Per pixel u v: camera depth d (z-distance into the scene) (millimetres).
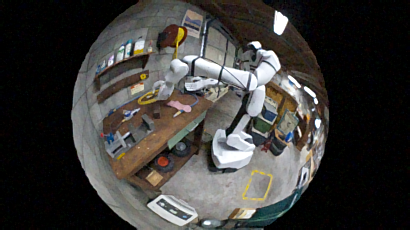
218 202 662
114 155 222
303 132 991
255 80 325
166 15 322
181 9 323
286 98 1228
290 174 566
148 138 397
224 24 1307
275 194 379
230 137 862
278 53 1404
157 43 594
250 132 1457
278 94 1363
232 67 3145
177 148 1067
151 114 552
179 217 216
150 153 353
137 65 582
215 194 783
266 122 1195
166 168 787
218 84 725
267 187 671
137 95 758
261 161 1192
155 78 869
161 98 518
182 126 522
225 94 3430
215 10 537
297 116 1747
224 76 367
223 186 888
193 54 1179
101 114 362
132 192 298
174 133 477
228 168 968
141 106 613
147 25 298
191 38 931
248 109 652
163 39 537
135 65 561
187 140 1253
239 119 780
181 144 1126
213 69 369
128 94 647
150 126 405
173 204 338
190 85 798
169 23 485
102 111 370
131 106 596
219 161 881
